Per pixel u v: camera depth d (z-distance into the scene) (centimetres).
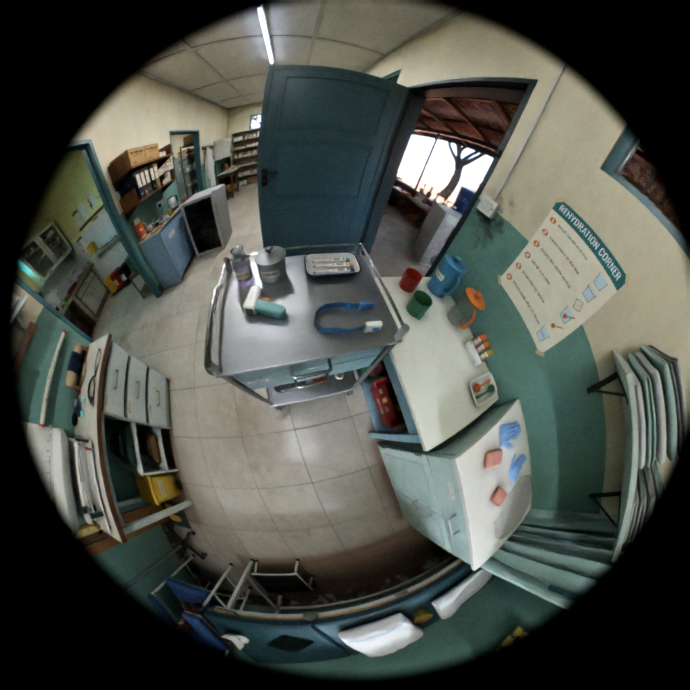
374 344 47.4
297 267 55.5
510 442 40.1
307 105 36.0
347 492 88.3
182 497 42.3
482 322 69.2
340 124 58.1
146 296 110.2
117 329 72.2
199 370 103.1
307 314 47.6
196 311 124.5
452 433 50.6
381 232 243.6
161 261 94.0
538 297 38.9
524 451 38.3
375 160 94.0
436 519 41.7
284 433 101.2
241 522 53.6
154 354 90.9
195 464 66.3
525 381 47.9
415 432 57.0
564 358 29.5
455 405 56.0
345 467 97.9
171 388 86.5
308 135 62.6
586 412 15.5
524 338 48.2
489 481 32.3
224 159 183.4
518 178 24.7
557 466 20.1
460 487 32.4
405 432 67.5
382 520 78.0
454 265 64.1
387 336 49.4
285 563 38.7
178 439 69.9
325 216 139.6
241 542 40.6
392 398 109.9
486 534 19.1
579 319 22.0
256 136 173.6
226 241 169.6
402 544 63.9
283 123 46.1
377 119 55.4
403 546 62.5
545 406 36.3
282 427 102.9
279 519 65.6
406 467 67.1
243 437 91.8
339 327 47.7
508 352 56.7
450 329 72.8
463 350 68.9
